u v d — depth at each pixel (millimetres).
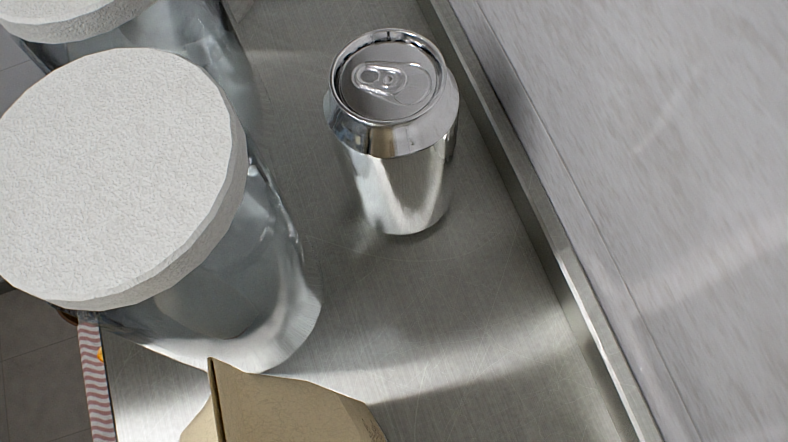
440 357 339
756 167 158
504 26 315
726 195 176
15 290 1912
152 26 429
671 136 195
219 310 359
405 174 287
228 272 368
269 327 353
